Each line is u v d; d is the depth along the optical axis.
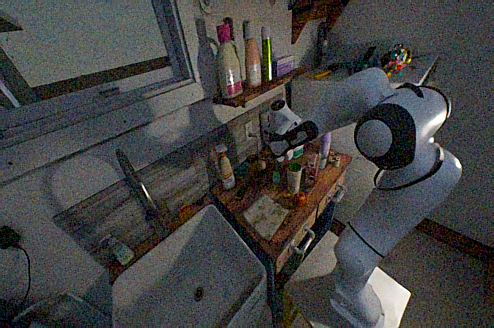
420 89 0.326
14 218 0.553
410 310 1.151
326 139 1.028
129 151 0.719
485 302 1.112
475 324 1.049
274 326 1.200
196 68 0.782
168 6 0.683
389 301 0.657
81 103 0.644
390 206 0.373
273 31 1.049
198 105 0.865
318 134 0.508
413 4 1.066
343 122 0.441
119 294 0.733
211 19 0.777
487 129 1.029
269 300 1.017
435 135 1.218
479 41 0.935
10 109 0.541
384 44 1.243
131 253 0.808
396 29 1.166
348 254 0.459
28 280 0.626
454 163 0.295
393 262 1.383
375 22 1.235
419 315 1.125
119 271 0.778
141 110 0.685
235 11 0.842
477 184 1.150
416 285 1.245
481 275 1.218
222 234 1.045
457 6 0.947
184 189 0.956
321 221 1.436
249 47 0.806
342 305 0.640
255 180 1.038
